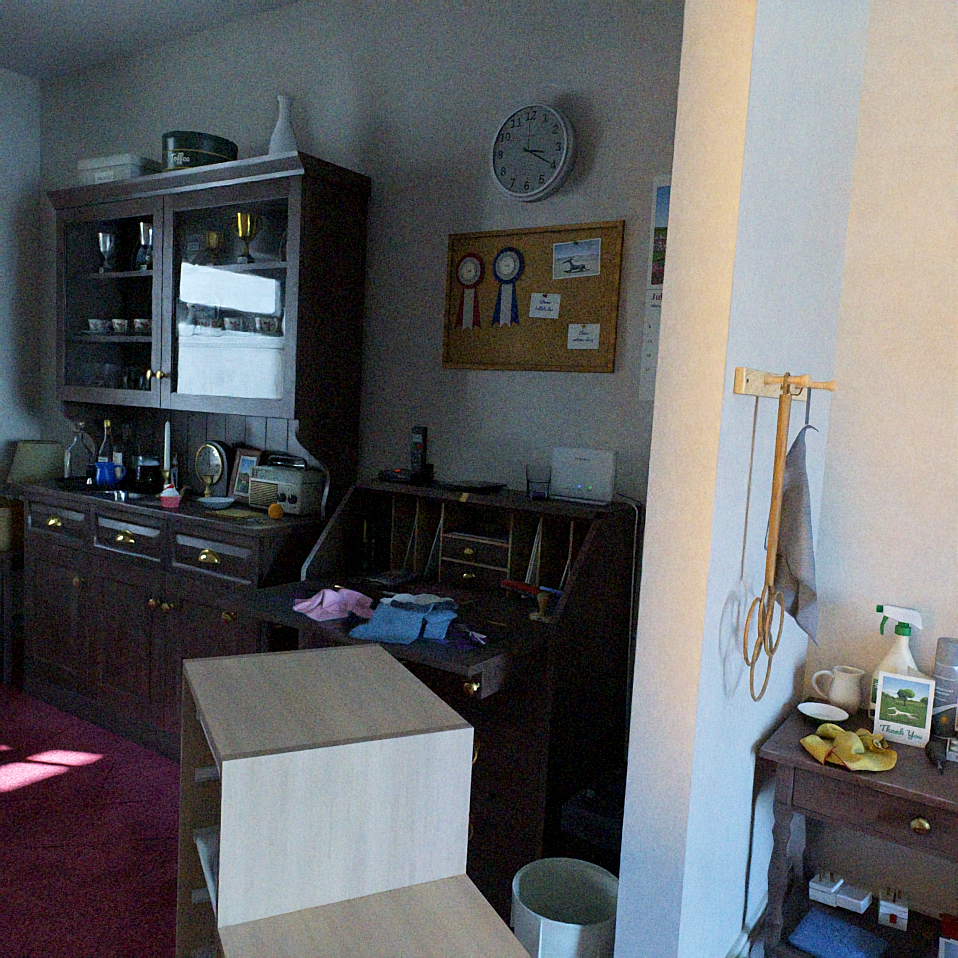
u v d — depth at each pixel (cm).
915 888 200.3
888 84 194.8
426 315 273.8
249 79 315.1
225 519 268.9
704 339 140.8
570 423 245.9
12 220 390.9
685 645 145.5
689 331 142.2
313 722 119.5
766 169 146.1
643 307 231.3
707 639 145.7
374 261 285.2
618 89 232.2
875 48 196.0
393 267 280.6
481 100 257.6
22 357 400.6
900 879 202.0
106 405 357.3
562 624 199.2
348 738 114.7
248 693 129.5
